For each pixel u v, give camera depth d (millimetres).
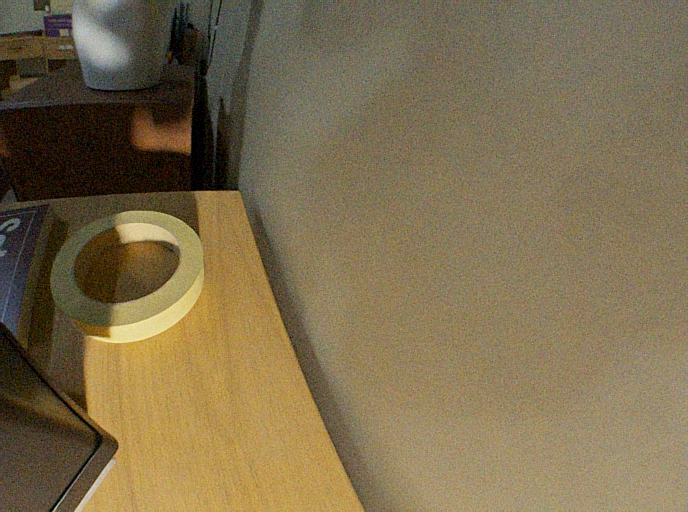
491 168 66
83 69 248
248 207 325
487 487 69
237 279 189
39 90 229
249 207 320
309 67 152
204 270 184
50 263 135
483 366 73
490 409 70
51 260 136
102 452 59
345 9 112
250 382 140
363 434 137
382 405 119
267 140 237
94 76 255
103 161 298
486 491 69
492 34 57
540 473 54
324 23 131
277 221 227
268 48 225
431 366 91
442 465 87
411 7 78
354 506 107
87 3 184
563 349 52
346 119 123
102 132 272
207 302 167
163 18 263
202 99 1423
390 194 103
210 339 149
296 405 139
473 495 73
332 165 139
